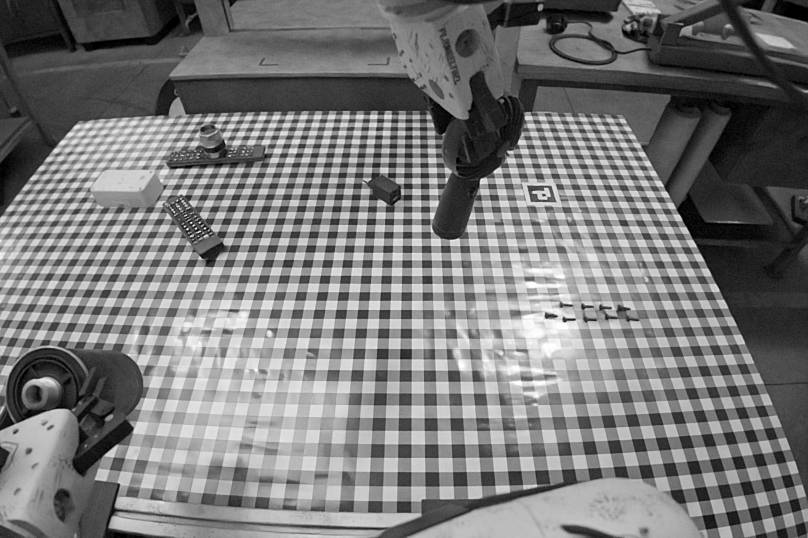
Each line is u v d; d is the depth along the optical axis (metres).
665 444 0.556
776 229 1.581
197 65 1.156
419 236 0.804
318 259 0.767
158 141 1.009
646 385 0.612
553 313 0.694
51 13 2.919
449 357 0.644
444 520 0.216
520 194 0.881
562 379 0.621
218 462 0.542
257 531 0.457
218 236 0.803
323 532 0.464
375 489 0.525
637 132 2.348
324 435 0.568
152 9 3.030
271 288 0.725
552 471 0.538
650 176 0.924
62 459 0.241
